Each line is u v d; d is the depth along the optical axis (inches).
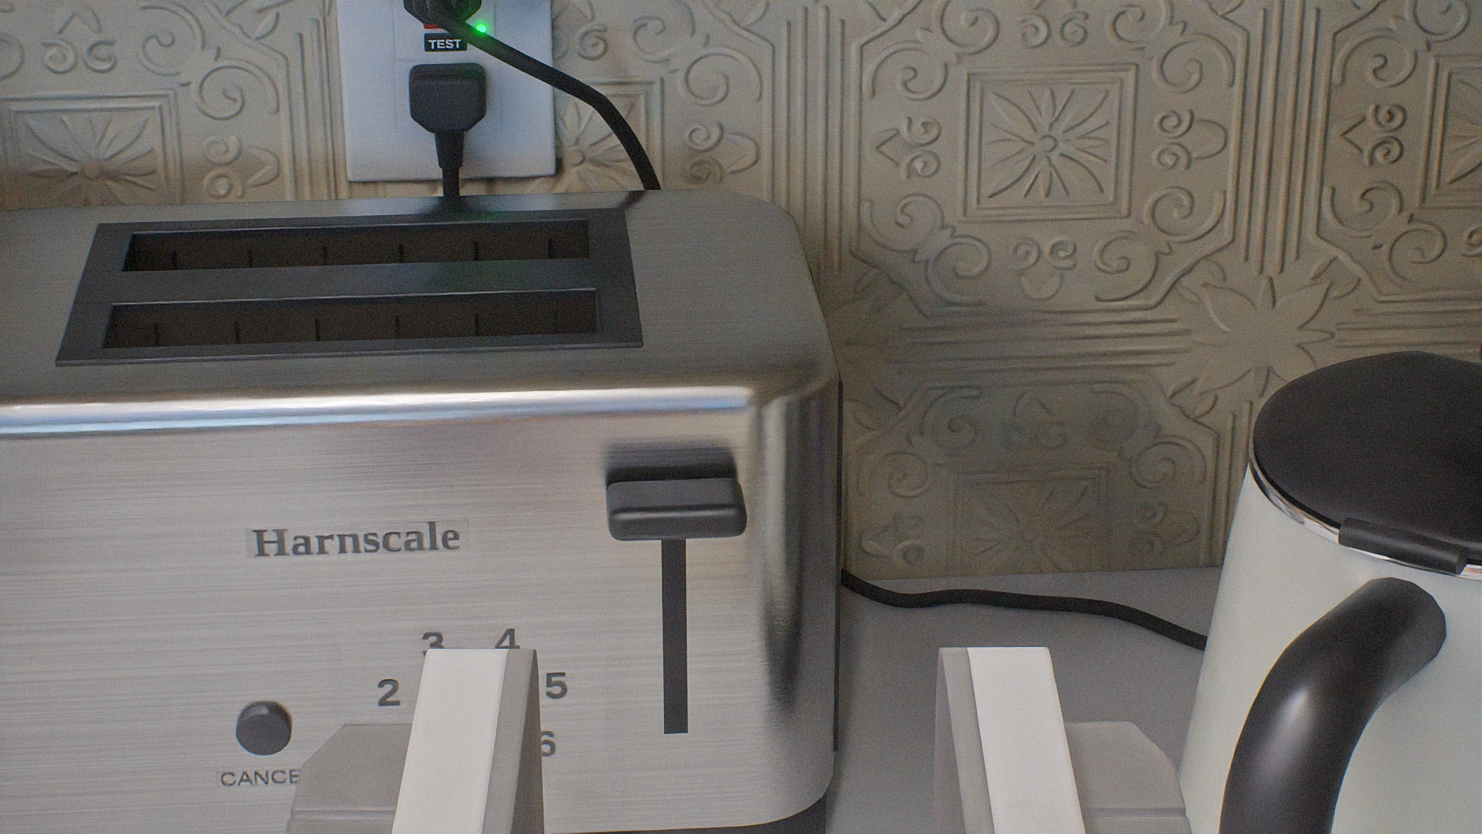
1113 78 41.17
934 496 43.76
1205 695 30.18
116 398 33.12
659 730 35.28
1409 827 28.12
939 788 7.65
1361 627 26.45
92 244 37.08
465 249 37.93
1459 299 43.06
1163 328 42.88
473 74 39.51
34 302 35.47
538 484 33.75
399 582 34.15
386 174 40.70
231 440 33.21
